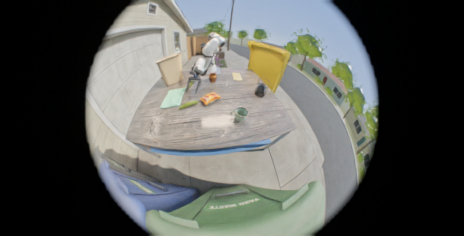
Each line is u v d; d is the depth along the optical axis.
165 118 0.521
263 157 1.039
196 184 0.691
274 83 1.498
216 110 0.633
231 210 0.150
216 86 0.866
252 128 0.552
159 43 1.193
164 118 0.519
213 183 0.745
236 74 1.121
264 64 1.426
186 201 0.269
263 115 0.643
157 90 0.771
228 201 0.259
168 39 1.451
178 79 0.887
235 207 0.175
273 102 0.777
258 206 0.145
